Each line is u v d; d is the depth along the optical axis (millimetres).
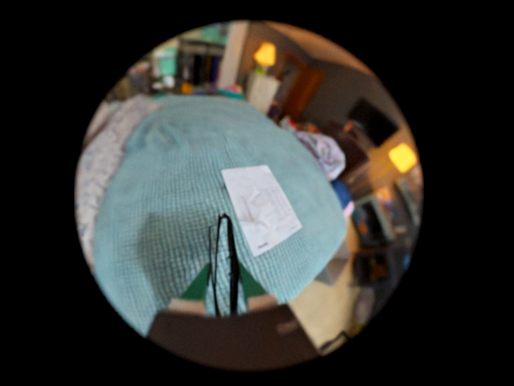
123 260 114
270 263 230
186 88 1377
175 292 134
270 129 650
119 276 89
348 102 1091
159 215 200
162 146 294
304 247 279
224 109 658
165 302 113
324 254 285
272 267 226
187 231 210
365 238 1198
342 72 809
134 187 200
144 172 234
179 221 213
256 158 411
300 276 227
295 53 1017
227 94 1171
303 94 1832
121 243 129
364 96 753
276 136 610
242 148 428
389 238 746
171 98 618
